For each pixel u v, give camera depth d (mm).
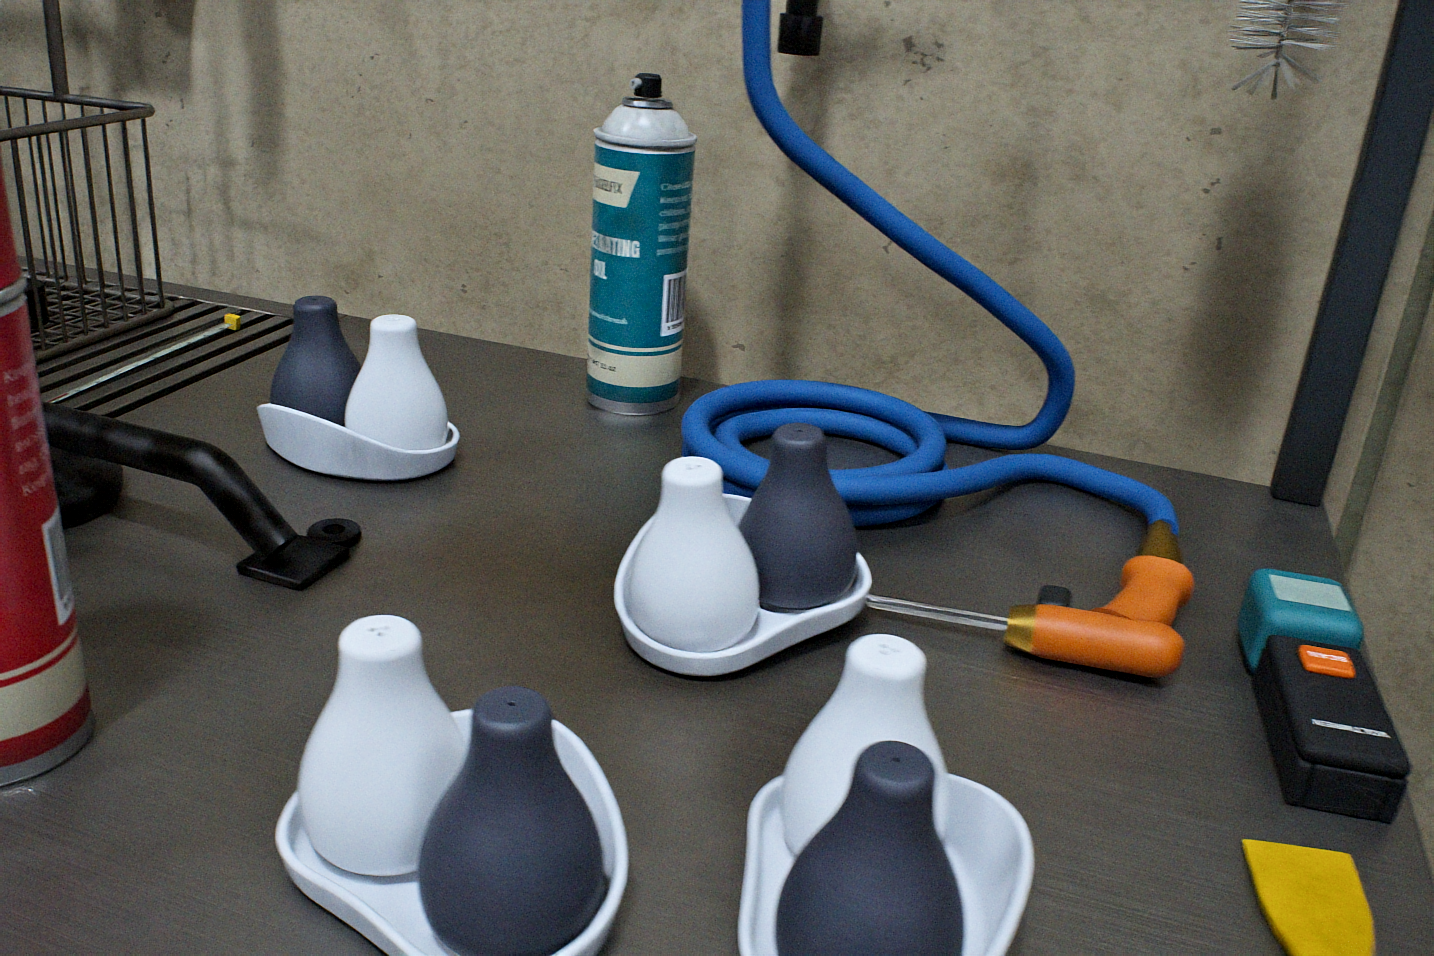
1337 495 827
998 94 805
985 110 812
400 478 711
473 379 881
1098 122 791
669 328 825
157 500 671
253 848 430
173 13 986
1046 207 822
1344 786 485
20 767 448
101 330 902
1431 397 785
